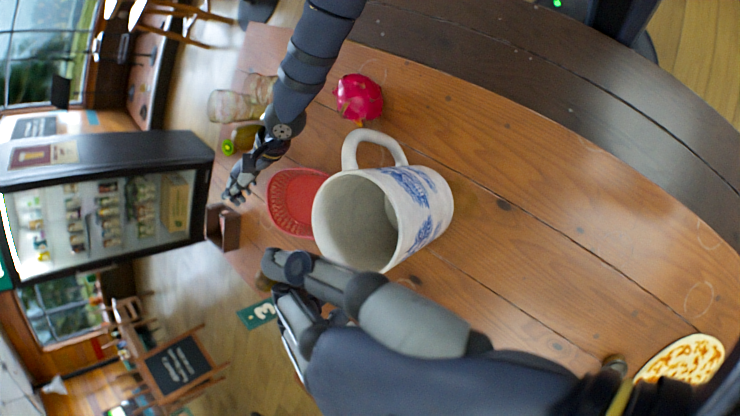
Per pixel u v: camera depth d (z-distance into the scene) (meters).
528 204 0.477
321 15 0.328
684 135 0.460
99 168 1.427
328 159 0.703
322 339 0.107
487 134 0.500
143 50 2.854
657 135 0.509
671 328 0.327
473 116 0.509
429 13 0.800
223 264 2.496
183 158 1.963
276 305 0.148
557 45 0.622
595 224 0.413
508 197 0.495
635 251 0.373
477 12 0.722
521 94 0.704
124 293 4.791
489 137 0.499
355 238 0.518
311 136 0.723
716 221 0.418
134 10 1.602
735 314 0.231
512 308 0.511
